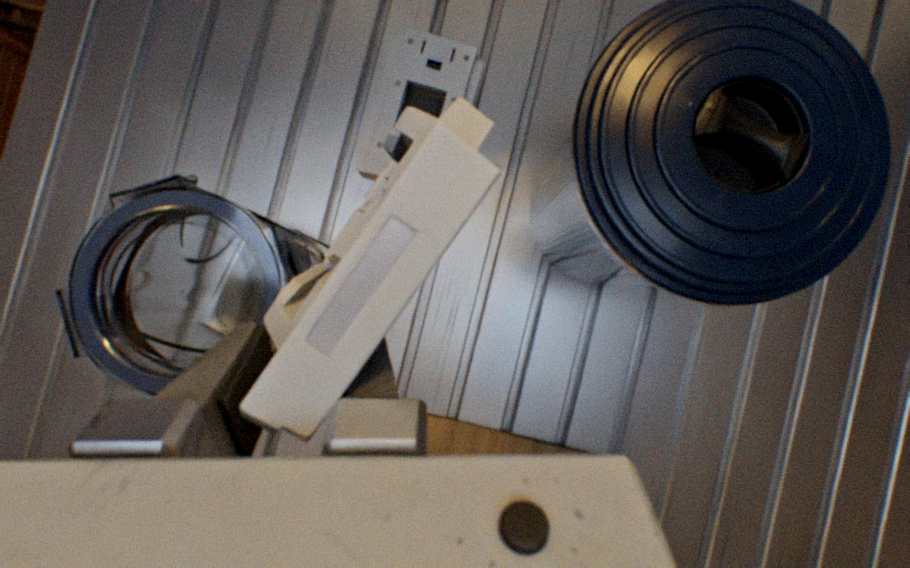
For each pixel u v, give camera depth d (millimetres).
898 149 419
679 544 394
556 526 55
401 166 121
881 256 410
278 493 58
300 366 81
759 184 222
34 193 390
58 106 393
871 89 218
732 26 211
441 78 371
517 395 402
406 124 127
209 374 90
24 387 385
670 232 210
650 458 396
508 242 398
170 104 395
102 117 393
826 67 212
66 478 59
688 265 211
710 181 205
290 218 395
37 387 385
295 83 398
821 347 402
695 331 412
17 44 939
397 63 371
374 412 77
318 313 80
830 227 212
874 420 401
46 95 393
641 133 209
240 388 94
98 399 386
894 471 401
